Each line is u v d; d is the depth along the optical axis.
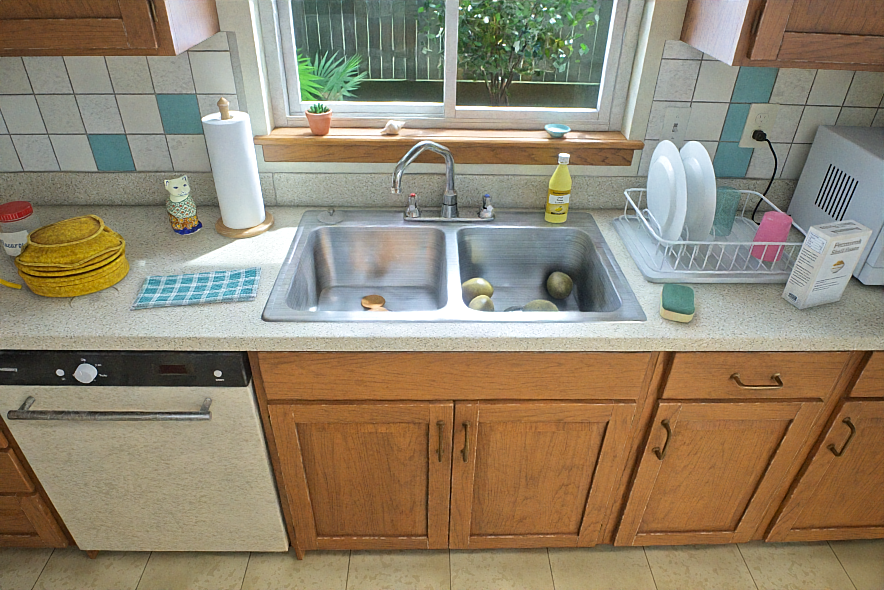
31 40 1.110
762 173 1.650
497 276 1.651
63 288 1.231
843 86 1.513
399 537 1.597
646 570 1.710
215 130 1.354
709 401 1.336
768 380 1.293
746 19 1.142
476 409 1.319
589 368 1.259
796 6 1.118
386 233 1.574
